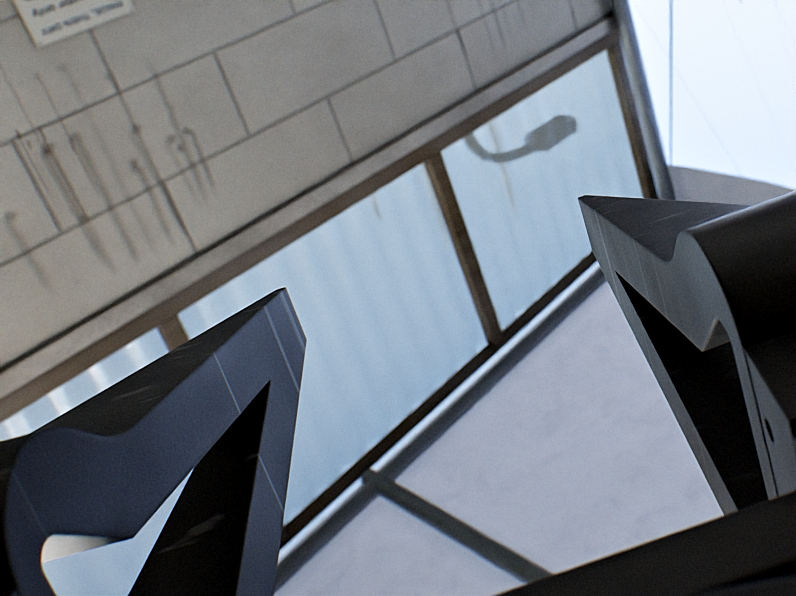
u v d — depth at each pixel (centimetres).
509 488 257.6
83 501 9.3
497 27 289.6
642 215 13.6
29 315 202.1
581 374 289.4
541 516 246.4
